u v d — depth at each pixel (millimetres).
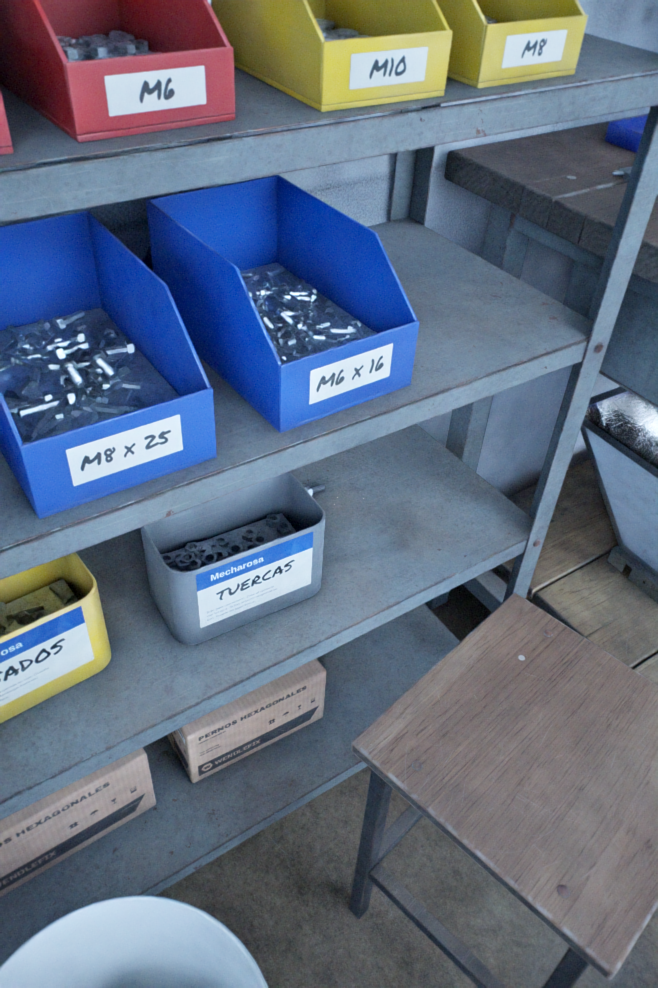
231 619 883
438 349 809
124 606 918
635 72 652
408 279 928
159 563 824
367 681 1264
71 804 969
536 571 1413
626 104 667
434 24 552
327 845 1222
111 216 852
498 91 587
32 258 715
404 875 1194
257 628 903
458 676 927
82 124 450
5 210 436
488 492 1107
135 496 616
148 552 857
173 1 509
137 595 932
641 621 1336
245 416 704
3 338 726
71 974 857
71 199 452
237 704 1081
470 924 1146
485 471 1598
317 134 517
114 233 865
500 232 1081
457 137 585
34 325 746
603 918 731
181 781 1120
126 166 459
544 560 1435
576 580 1401
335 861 1204
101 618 808
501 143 1075
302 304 793
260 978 759
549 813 805
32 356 699
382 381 728
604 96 647
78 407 638
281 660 871
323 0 647
